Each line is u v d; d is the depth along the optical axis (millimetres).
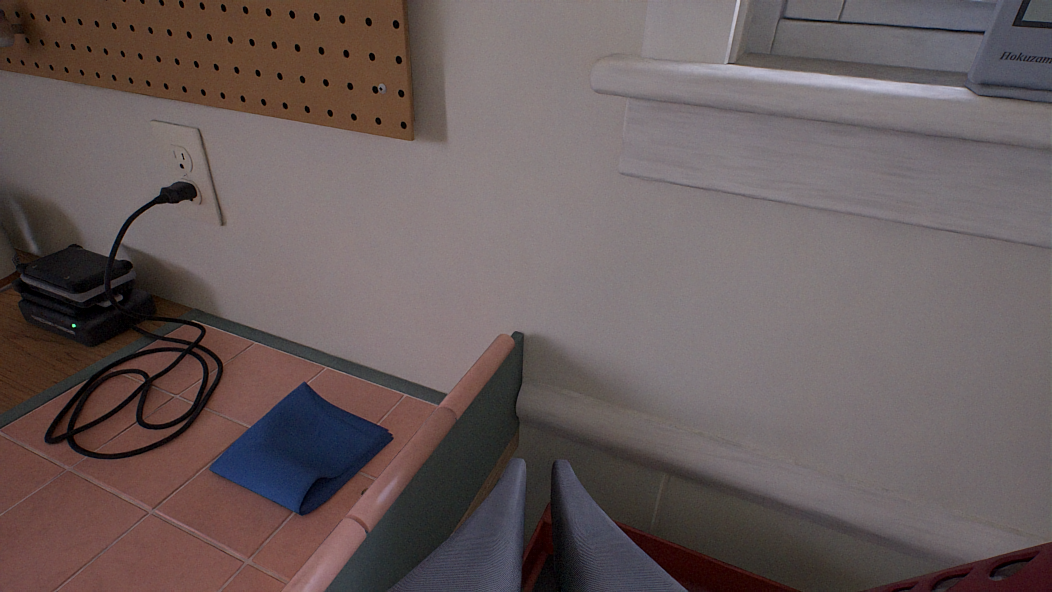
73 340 677
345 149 529
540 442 599
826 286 408
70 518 474
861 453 458
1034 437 398
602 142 426
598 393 541
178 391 614
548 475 617
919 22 382
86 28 561
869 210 361
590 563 60
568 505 81
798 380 451
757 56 405
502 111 447
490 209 494
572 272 490
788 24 404
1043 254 346
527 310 529
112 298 588
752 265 423
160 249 726
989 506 434
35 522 469
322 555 324
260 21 473
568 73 413
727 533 551
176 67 536
